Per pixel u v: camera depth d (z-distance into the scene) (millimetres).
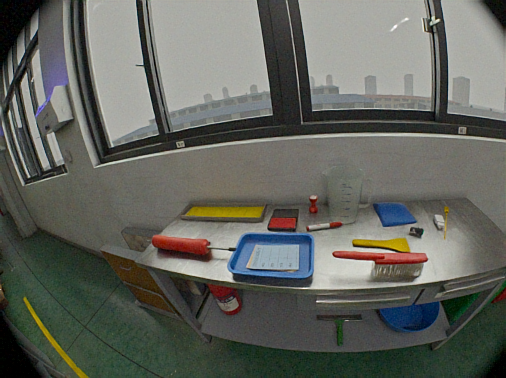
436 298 436
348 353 816
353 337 754
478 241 429
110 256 995
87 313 1107
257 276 526
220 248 622
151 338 994
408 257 419
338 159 748
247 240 684
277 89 747
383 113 728
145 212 1161
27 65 889
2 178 1799
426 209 662
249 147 806
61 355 685
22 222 2253
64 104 844
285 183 849
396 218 651
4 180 1849
